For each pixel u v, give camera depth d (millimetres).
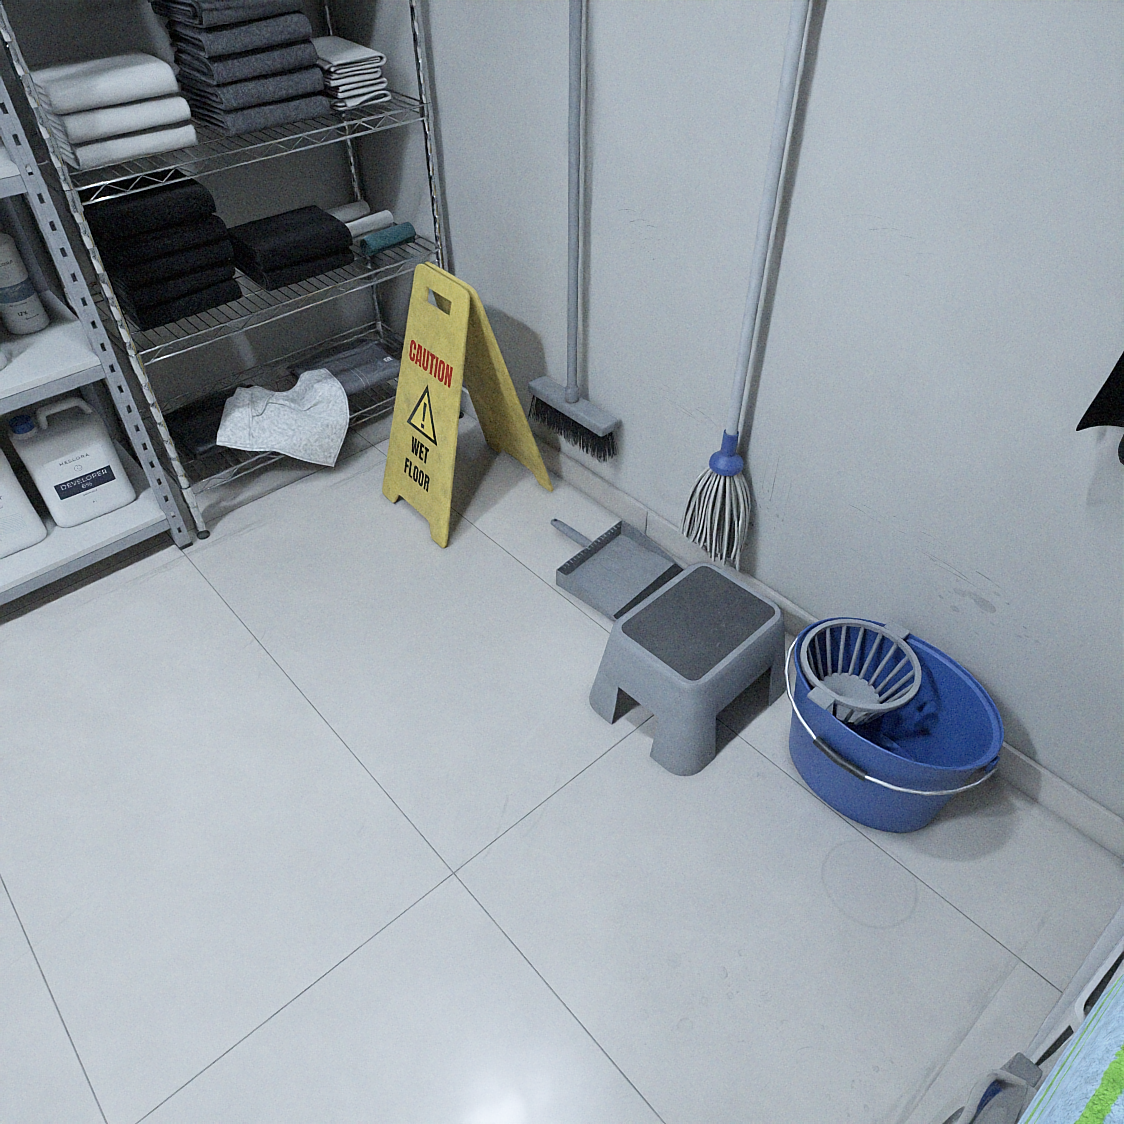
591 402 2085
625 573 2049
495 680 1818
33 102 1469
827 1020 1323
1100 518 1267
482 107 1883
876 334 1406
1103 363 1164
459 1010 1337
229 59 1708
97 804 1607
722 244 1559
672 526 2058
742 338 1544
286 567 2078
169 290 1861
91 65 1649
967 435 1367
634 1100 1245
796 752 1626
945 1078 1263
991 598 1477
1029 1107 537
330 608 1976
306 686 1809
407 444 2127
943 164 1201
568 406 2026
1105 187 1067
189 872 1507
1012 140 1121
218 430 2142
